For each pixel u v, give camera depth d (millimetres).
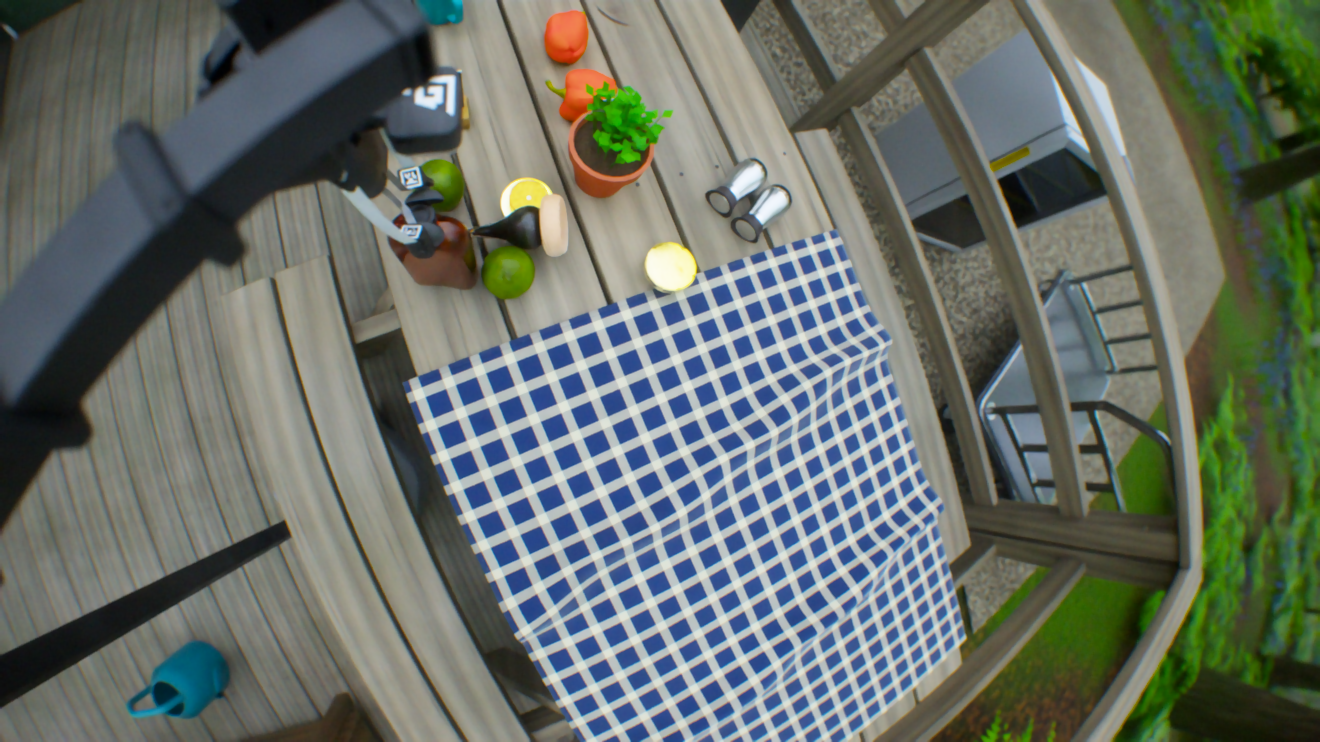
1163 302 796
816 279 801
